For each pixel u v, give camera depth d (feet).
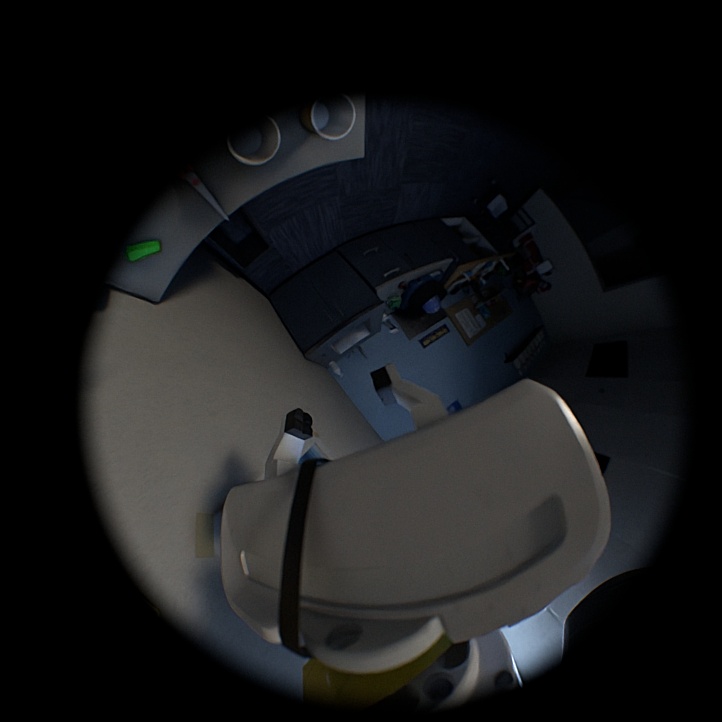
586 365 3.067
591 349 3.087
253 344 1.331
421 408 0.181
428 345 5.303
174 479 0.185
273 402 1.229
